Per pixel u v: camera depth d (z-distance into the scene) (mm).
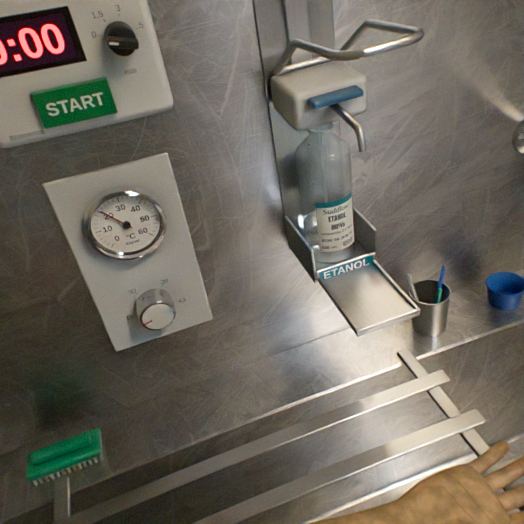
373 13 707
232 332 903
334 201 725
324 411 896
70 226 714
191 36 650
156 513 874
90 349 830
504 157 899
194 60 664
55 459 820
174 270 798
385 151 818
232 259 828
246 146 741
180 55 657
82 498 817
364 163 817
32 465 818
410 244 931
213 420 866
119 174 699
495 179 917
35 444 881
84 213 711
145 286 796
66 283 761
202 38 655
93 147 678
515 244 1013
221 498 905
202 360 914
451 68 784
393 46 488
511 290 998
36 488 820
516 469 702
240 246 821
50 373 829
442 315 918
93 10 569
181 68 664
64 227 712
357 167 817
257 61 689
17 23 554
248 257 836
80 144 672
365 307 710
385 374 903
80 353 828
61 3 558
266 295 886
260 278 865
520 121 871
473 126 847
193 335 880
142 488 777
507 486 719
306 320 944
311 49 534
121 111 625
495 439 1058
